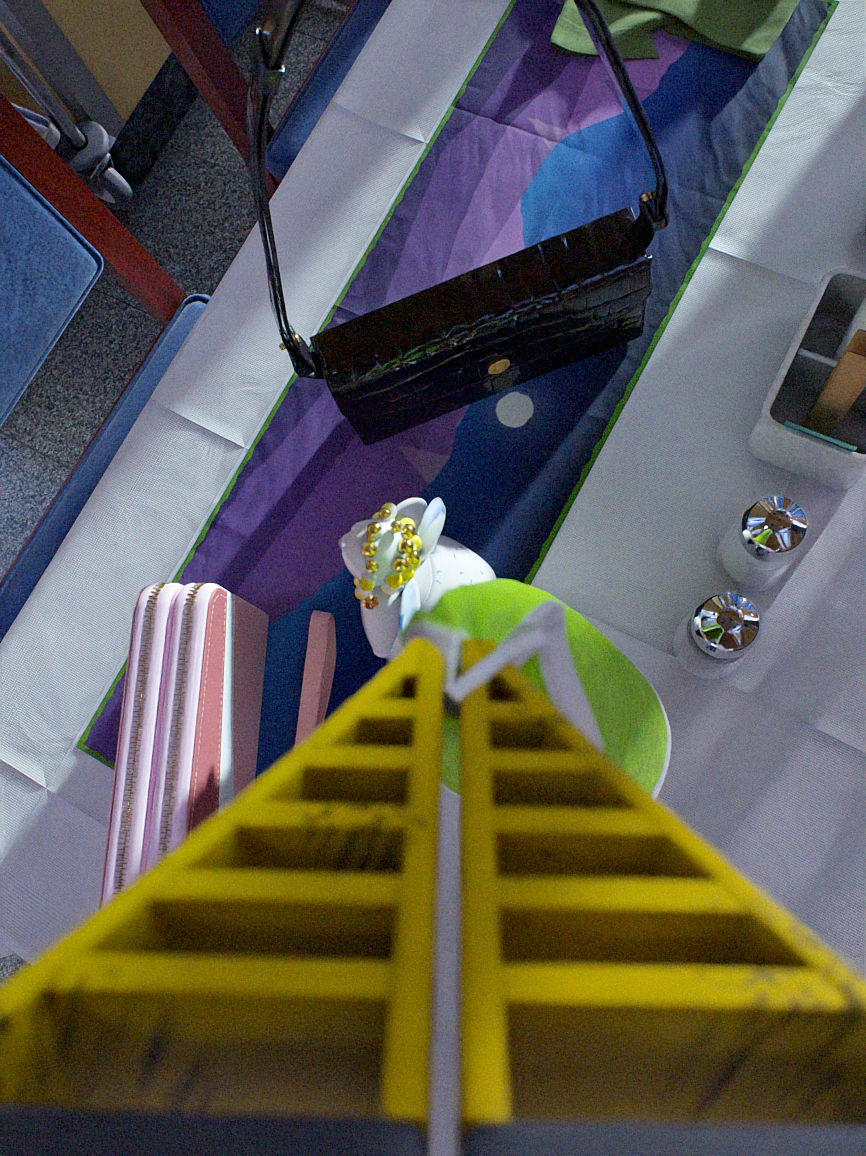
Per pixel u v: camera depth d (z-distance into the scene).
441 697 0.104
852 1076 0.068
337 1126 0.057
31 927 0.557
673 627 0.534
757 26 0.615
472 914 0.073
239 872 0.077
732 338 0.576
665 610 0.537
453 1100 0.501
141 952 0.076
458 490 0.581
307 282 0.635
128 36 1.441
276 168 0.994
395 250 0.629
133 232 1.582
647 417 0.573
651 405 0.574
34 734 0.590
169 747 0.465
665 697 0.528
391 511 0.422
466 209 0.627
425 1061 0.061
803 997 0.066
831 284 0.529
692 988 0.067
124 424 0.940
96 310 1.558
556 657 0.132
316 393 0.613
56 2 1.301
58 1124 0.057
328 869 0.086
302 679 0.569
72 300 0.854
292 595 0.583
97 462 0.935
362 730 0.101
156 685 0.474
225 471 0.612
